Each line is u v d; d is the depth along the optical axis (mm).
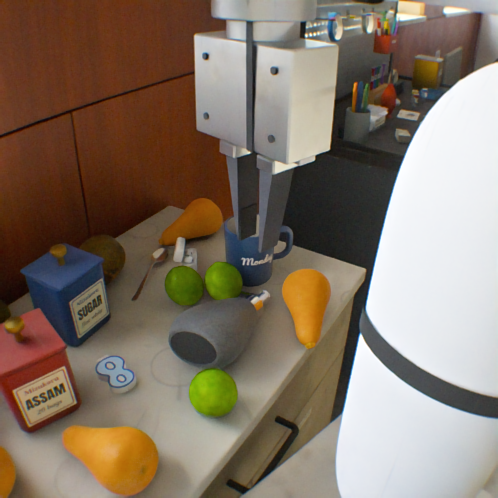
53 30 640
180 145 992
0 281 696
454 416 169
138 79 827
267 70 324
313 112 341
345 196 1239
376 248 1260
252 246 704
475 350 152
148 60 832
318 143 360
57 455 477
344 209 1258
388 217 175
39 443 488
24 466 460
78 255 625
